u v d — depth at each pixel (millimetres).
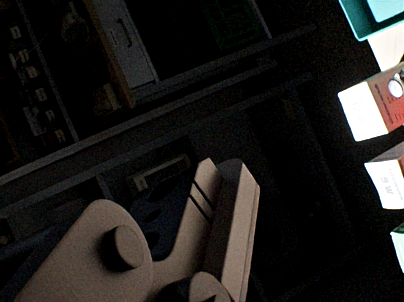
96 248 58
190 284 72
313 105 2504
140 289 62
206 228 94
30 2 2479
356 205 2519
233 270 86
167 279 77
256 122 2749
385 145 2175
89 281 55
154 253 84
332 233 2544
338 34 2149
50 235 58
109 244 60
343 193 2574
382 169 674
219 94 2777
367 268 2404
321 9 2172
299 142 2484
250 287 2283
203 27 2702
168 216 91
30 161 2421
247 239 96
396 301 2228
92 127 2532
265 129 2701
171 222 89
